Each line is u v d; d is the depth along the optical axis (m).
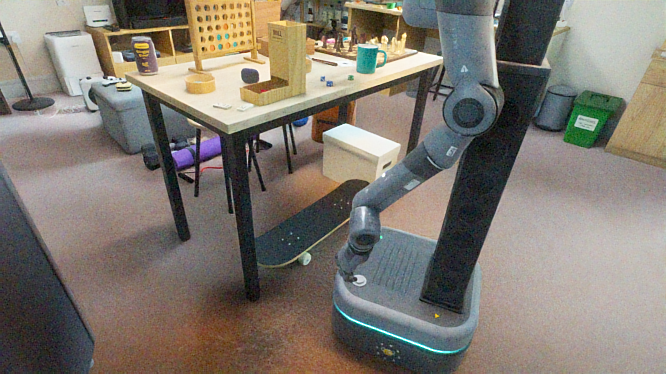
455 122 0.617
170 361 1.155
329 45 1.703
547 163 2.477
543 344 1.280
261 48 1.513
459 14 0.543
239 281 1.448
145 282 1.418
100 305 1.317
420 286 1.146
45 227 1.654
